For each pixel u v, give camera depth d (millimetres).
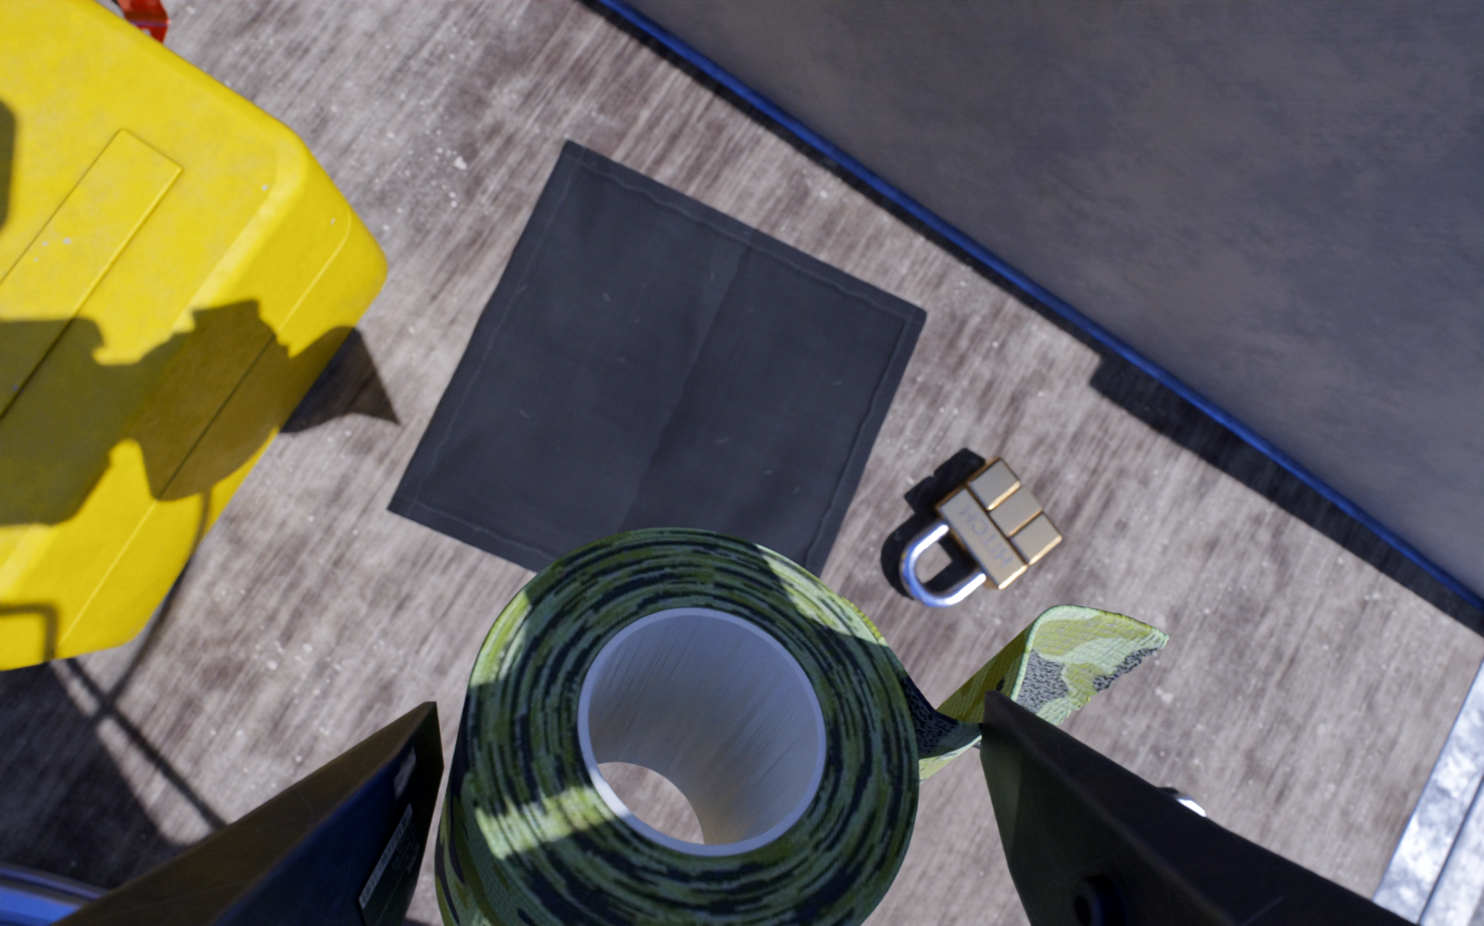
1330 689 458
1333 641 461
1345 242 310
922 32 339
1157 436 457
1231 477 461
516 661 109
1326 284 335
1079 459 450
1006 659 139
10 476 270
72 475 273
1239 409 450
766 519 423
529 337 413
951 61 344
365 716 391
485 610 402
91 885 366
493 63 425
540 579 116
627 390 418
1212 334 406
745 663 126
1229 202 327
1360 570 467
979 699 140
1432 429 373
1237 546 458
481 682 106
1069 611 142
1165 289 396
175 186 285
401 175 414
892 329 440
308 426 399
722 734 139
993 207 414
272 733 385
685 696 137
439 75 421
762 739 131
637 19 437
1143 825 89
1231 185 318
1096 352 456
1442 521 430
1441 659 470
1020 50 319
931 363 443
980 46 328
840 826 109
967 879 422
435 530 401
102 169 280
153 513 327
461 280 414
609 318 421
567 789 102
